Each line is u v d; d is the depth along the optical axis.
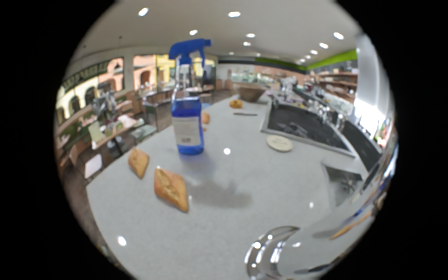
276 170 0.257
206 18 1.614
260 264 0.066
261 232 0.127
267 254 0.079
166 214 0.145
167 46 3.461
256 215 0.158
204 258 0.085
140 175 0.200
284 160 0.289
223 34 2.803
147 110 1.599
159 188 0.164
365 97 0.588
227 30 2.435
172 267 0.056
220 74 8.182
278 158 0.297
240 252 0.097
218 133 0.410
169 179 0.181
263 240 0.108
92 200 0.080
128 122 1.077
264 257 0.075
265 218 0.151
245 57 6.807
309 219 0.126
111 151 1.283
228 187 0.216
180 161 0.273
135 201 0.147
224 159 0.292
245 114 0.588
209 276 0.054
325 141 0.477
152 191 0.181
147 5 0.490
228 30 2.433
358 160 0.234
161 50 3.352
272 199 0.186
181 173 0.239
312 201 0.161
